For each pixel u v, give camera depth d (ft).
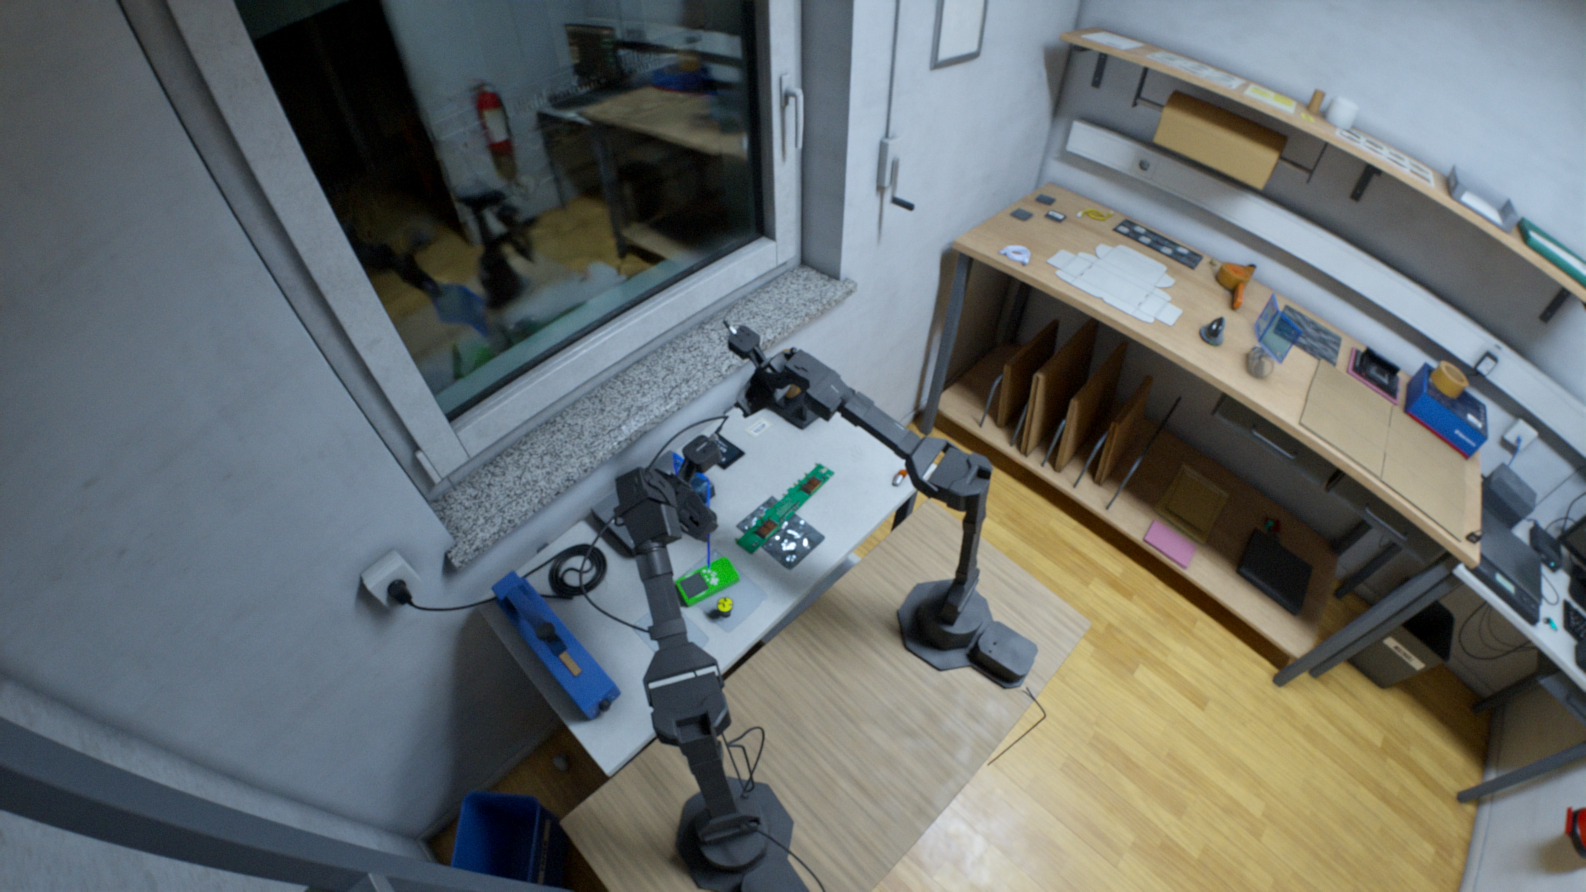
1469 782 4.890
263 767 3.467
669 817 3.460
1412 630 5.614
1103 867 5.119
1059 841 5.304
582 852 3.356
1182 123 4.694
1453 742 5.196
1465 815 4.696
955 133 5.006
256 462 2.483
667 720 2.354
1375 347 4.870
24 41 0.939
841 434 4.800
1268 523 6.591
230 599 2.724
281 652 3.156
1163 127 4.856
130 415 1.908
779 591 4.035
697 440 2.957
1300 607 5.870
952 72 4.413
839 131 4.119
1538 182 2.748
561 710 3.635
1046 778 5.659
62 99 1.140
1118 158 5.777
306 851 1.355
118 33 1.158
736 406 3.464
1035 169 6.628
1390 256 4.259
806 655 4.006
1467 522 3.626
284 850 1.265
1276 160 4.252
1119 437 6.656
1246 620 5.977
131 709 2.502
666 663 2.498
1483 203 3.127
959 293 6.348
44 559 1.840
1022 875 5.166
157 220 1.623
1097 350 7.806
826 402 3.062
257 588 2.826
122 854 1.974
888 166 4.496
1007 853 5.293
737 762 3.631
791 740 3.692
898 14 3.564
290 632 3.140
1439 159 3.387
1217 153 4.621
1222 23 4.163
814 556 4.174
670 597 2.589
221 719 3.024
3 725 0.649
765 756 3.644
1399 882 4.493
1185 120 4.653
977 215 6.276
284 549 2.845
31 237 1.292
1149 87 5.133
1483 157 3.050
